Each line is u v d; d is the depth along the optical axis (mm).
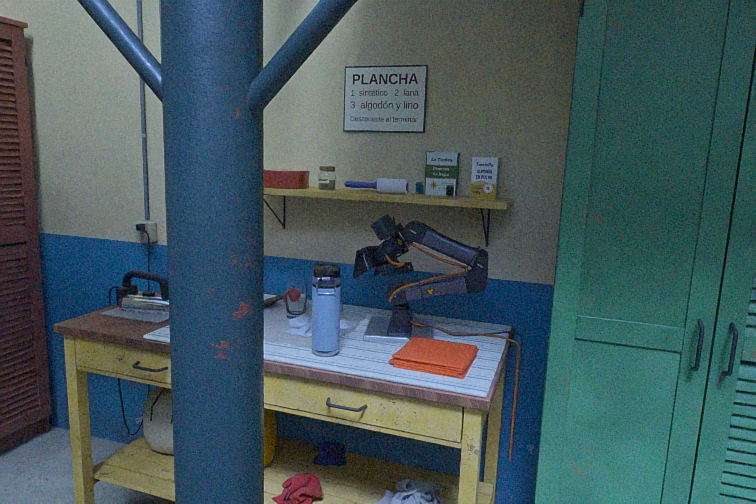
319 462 2014
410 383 1407
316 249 2150
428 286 1720
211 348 311
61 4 2378
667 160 1280
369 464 2051
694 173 1266
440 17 1861
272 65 292
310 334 1733
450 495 1880
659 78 1260
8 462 2469
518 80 1809
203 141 291
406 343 1602
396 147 1981
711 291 1285
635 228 1325
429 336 1709
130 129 2358
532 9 1762
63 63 2423
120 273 2499
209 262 303
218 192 298
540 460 1484
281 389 1558
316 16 279
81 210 2518
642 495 1416
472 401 1353
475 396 1358
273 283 2239
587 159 1331
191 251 302
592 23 1282
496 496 2066
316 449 2040
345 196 1849
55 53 2429
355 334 1756
